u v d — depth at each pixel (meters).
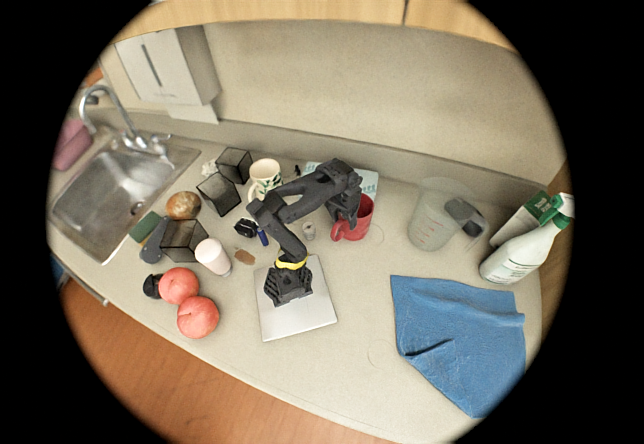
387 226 0.601
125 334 1.287
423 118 0.545
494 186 0.586
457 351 0.415
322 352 0.438
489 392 0.361
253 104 0.694
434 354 0.410
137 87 0.656
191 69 0.557
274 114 0.697
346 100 0.583
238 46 0.561
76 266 0.573
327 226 0.611
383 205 0.643
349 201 0.408
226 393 1.107
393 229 0.595
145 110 0.878
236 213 0.654
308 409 0.382
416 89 0.499
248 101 0.691
